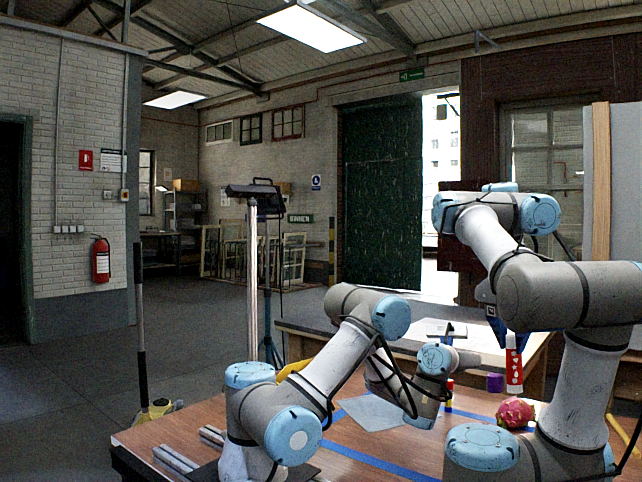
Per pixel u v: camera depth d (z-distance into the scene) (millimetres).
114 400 2691
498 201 608
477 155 3486
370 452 889
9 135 6522
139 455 843
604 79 2844
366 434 969
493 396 1162
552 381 3037
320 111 7420
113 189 4386
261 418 613
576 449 454
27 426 2219
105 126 4280
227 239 7927
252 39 6578
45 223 3838
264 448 594
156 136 8810
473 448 472
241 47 6861
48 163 3838
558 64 3043
